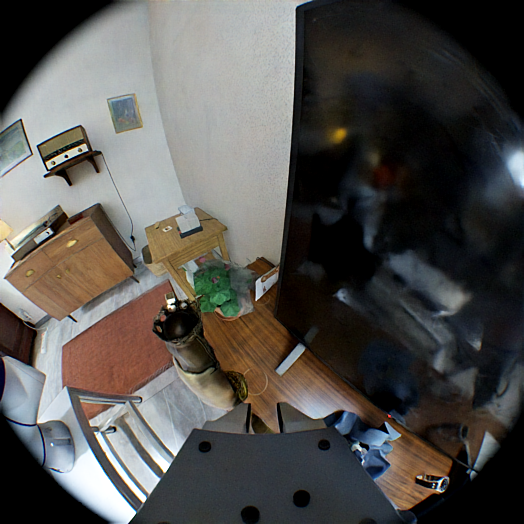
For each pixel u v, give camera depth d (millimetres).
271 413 277
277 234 562
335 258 151
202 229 730
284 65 200
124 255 1050
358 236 119
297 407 285
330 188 116
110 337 798
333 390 307
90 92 370
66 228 561
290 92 239
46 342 587
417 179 65
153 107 772
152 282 1217
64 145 404
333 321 207
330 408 275
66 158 459
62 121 344
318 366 357
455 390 73
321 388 314
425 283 87
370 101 58
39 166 365
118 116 632
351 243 128
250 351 395
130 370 666
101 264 837
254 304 512
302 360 372
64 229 556
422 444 138
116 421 425
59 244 546
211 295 348
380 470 120
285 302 301
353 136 80
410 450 141
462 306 65
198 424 520
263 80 254
